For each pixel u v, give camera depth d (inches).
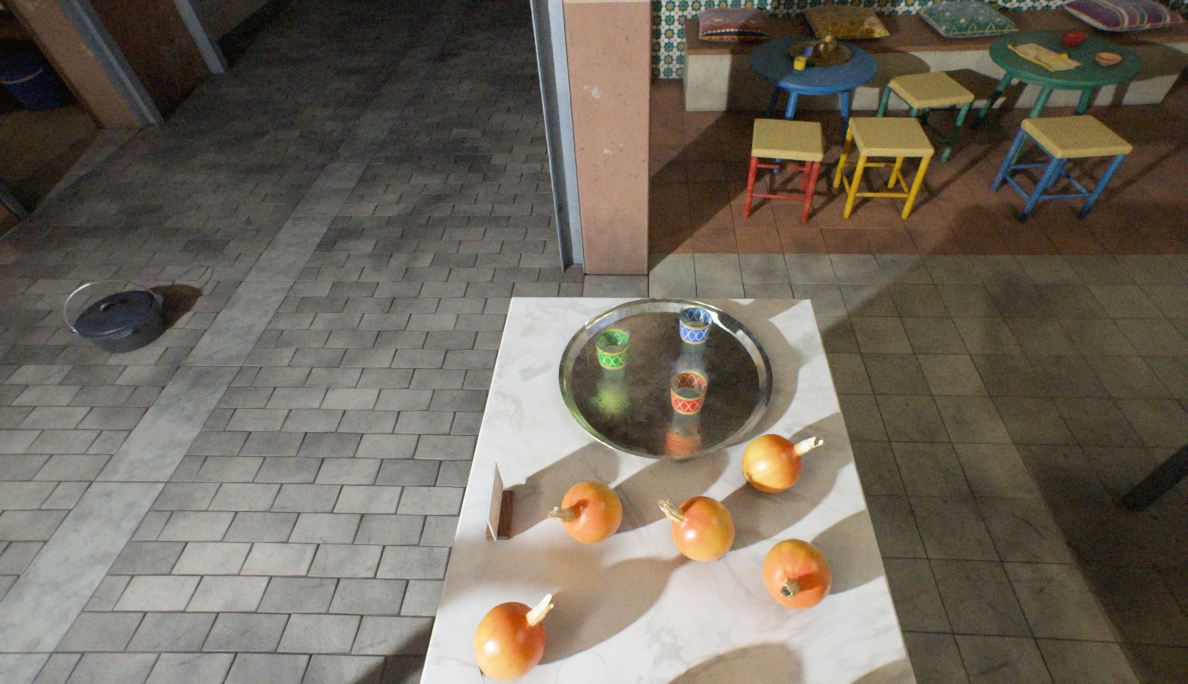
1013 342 90.16
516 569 30.99
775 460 31.61
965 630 62.52
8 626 65.92
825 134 135.42
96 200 123.76
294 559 69.58
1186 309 94.05
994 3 143.22
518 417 37.72
